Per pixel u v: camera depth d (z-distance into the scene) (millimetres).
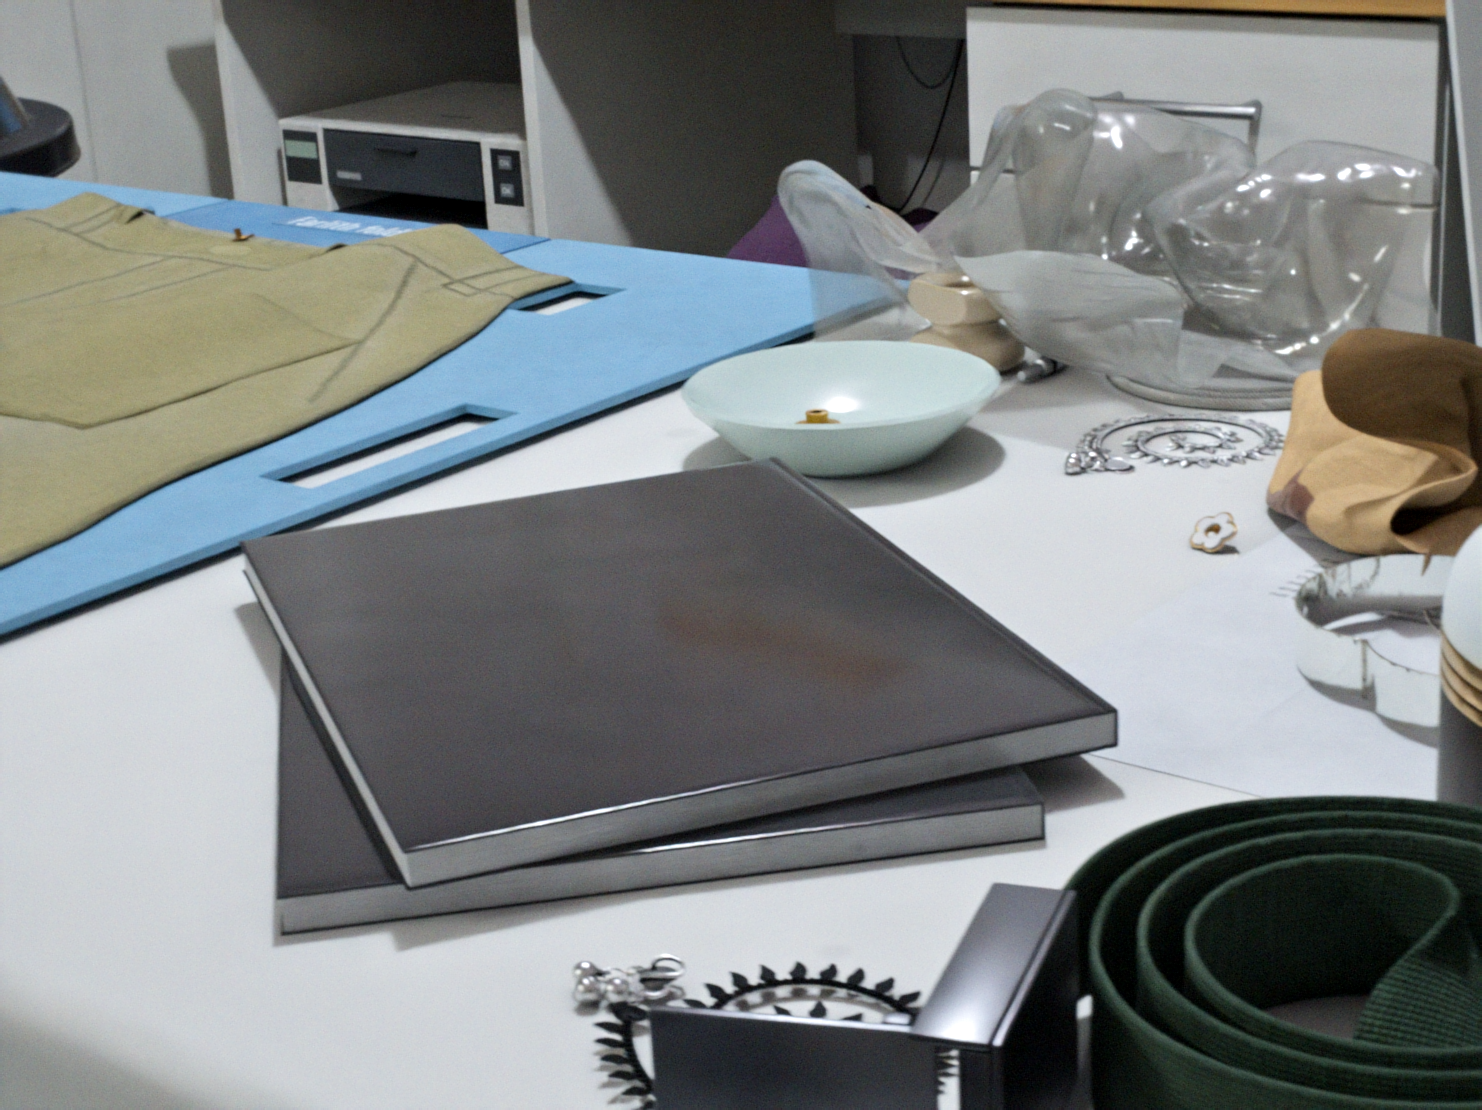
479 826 535
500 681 614
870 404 872
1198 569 715
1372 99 1952
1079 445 834
